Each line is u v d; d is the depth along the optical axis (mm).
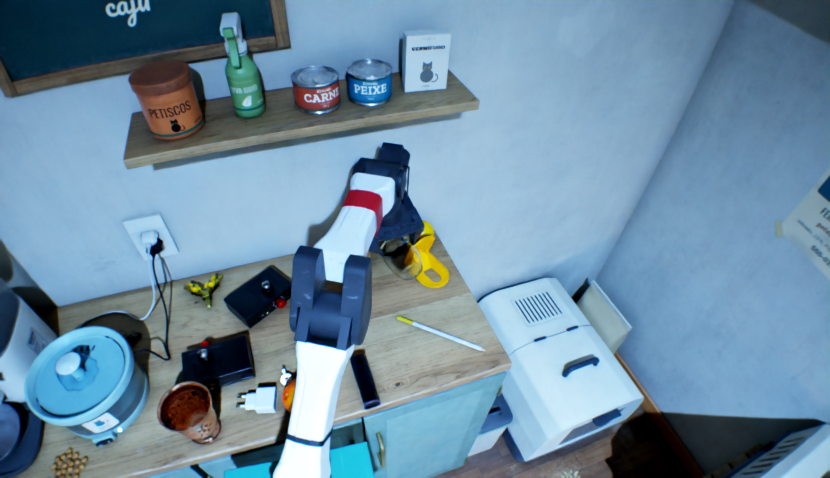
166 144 646
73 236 840
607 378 1284
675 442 1473
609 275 1668
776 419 1084
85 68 621
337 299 552
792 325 1006
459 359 888
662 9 911
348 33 745
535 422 1272
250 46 688
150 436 758
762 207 1030
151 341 897
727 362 1223
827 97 813
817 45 800
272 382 844
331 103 708
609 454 1495
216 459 763
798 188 929
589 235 1491
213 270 1037
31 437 727
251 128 679
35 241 816
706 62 1074
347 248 540
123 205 833
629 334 1628
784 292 1014
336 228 571
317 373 541
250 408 790
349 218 584
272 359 878
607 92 1041
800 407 1008
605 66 980
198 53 667
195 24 642
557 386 1266
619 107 1091
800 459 840
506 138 1043
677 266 1342
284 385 833
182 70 616
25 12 540
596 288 1607
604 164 1238
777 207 991
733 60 1006
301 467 537
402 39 784
